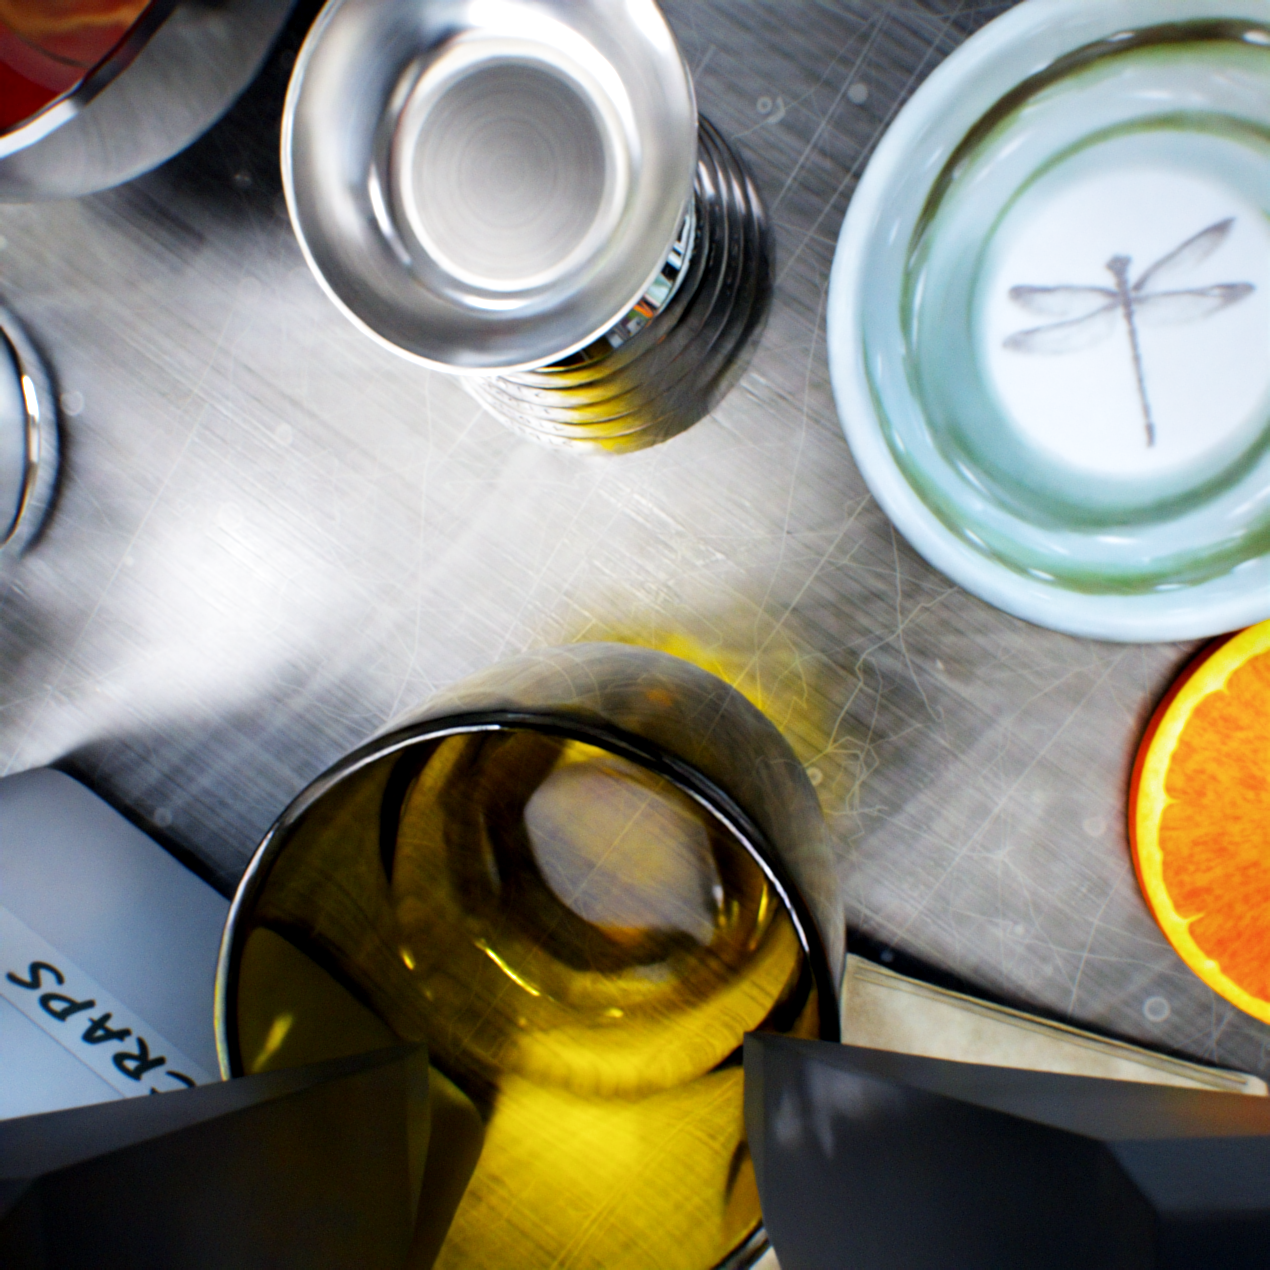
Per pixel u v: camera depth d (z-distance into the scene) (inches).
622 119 5.65
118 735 9.37
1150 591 7.37
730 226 7.14
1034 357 7.63
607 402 7.36
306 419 8.80
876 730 8.45
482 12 5.63
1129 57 7.13
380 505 8.80
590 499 8.55
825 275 8.10
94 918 8.00
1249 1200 2.09
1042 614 7.27
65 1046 6.88
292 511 8.91
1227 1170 2.18
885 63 7.87
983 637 8.25
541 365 5.45
